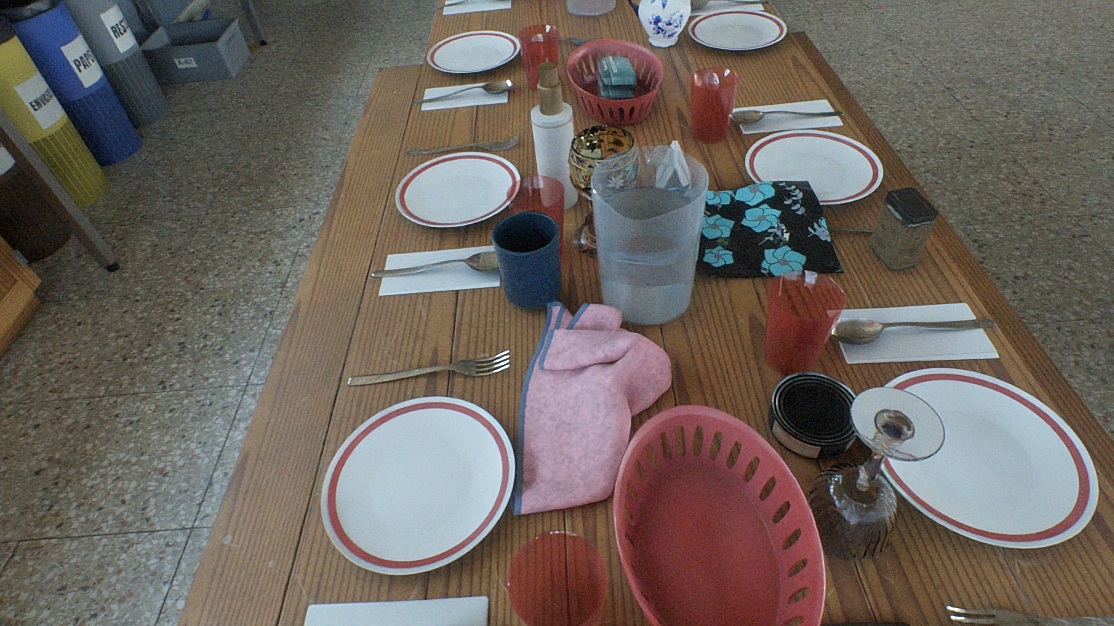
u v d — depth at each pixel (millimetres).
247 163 2512
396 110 1783
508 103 1166
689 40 1287
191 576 1354
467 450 651
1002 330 1073
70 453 1603
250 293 1971
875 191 901
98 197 2415
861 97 2483
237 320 1891
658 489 608
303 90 2920
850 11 3033
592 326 741
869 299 760
